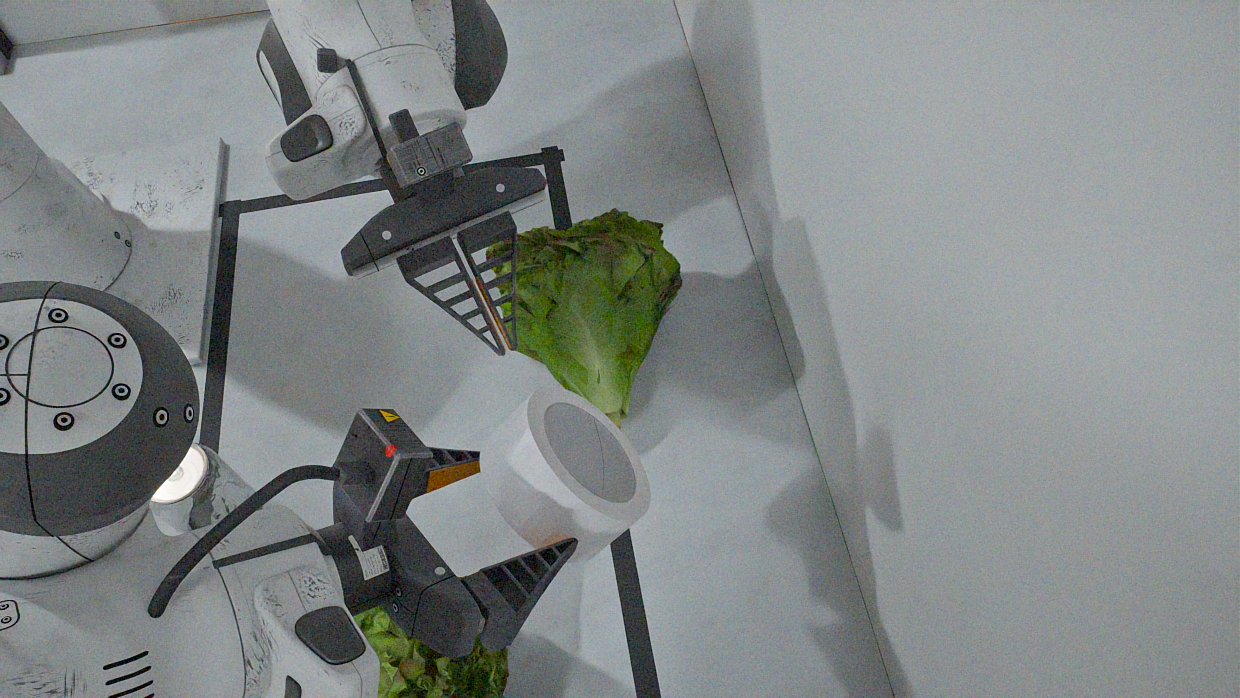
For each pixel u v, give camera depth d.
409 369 0.868
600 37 1.119
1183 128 0.282
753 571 0.748
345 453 0.443
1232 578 0.293
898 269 0.538
